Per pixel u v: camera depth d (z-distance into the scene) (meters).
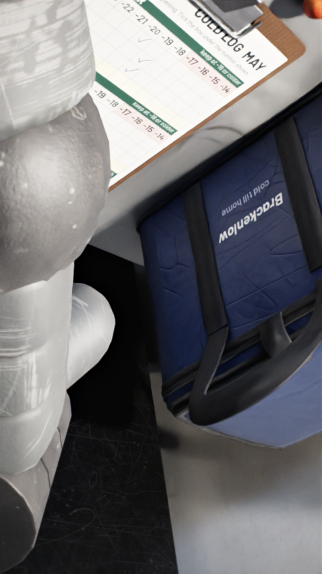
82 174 0.077
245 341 0.719
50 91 0.071
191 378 0.754
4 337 0.083
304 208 0.718
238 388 0.597
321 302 0.649
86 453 1.024
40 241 0.076
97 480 1.014
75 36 0.073
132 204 0.875
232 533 1.067
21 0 0.065
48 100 0.071
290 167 0.751
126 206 0.876
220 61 0.721
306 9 0.663
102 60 0.701
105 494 1.012
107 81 0.721
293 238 0.716
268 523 1.029
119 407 1.108
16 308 0.081
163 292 0.826
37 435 0.093
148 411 1.144
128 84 0.728
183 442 1.183
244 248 0.758
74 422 1.036
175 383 0.767
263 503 1.044
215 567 1.070
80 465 1.007
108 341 0.165
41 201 0.074
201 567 1.088
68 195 0.076
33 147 0.073
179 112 0.765
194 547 1.107
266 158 0.784
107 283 1.225
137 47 0.695
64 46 0.071
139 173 0.835
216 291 0.764
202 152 0.823
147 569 0.998
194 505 1.130
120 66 0.709
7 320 0.081
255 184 0.780
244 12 0.677
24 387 0.087
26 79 0.069
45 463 0.101
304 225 0.710
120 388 1.128
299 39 0.718
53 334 0.090
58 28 0.070
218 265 0.777
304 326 0.684
